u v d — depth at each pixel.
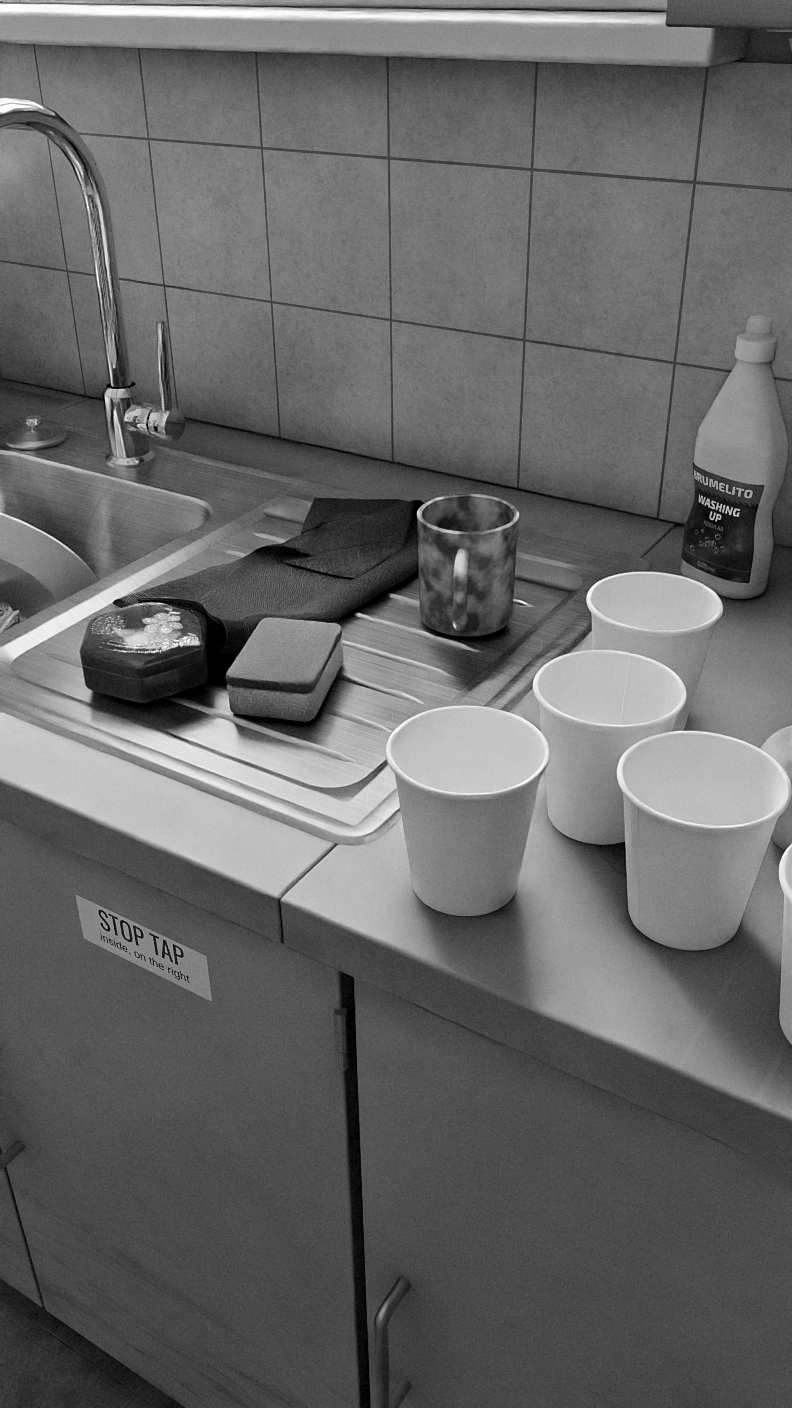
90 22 1.175
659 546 1.119
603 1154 0.687
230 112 1.221
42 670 0.949
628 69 1.001
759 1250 0.654
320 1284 0.938
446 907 0.695
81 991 0.930
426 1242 0.829
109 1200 1.078
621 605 0.863
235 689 0.873
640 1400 0.778
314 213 1.222
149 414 1.259
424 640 0.982
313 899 0.711
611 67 1.007
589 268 1.095
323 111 1.165
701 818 0.702
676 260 1.050
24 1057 1.038
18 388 1.548
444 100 1.097
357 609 1.029
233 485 1.253
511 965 0.663
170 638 0.897
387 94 1.123
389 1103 0.777
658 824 0.625
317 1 1.175
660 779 0.691
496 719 0.706
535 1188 0.735
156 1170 1.001
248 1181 0.925
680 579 0.850
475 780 0.728
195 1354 1.132
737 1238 0.659
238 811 0.784
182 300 1.364
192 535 1.147
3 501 1.375
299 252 1.252
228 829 0.768
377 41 1.030
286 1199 0.906
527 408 1.193
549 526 1.161
